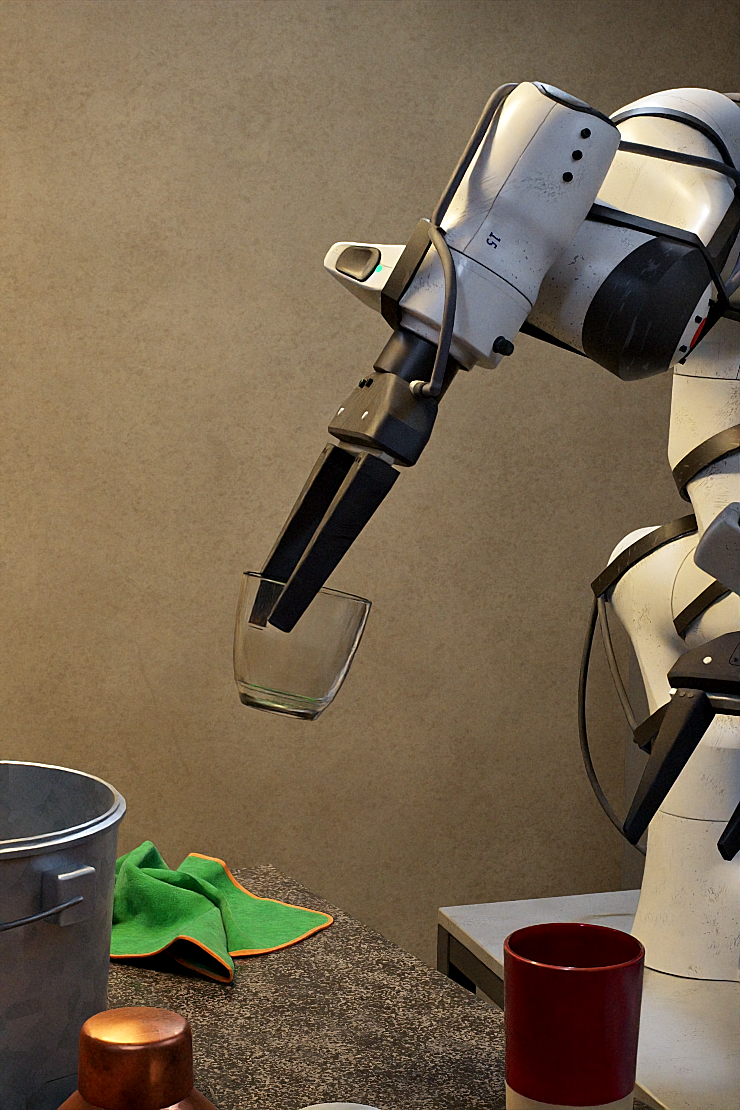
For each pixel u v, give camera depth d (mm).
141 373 2871
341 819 3113
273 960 1588
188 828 3001
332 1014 1484
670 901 1937
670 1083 1690
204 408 2920
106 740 2925
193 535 2940
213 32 2848
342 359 3006
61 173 2780
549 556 3213
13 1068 1246
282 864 3079
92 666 2900
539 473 3183
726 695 1446
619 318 1412
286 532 1426
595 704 3291
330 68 2933
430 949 3216
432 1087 1363
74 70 2768
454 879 3218
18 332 2785
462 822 3210
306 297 2967
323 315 2983
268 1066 1392
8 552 2822
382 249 1388
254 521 2980
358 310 3006
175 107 2839
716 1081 1695
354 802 3119
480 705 3195
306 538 1429
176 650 2953
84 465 2853
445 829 3198
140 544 2906
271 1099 1340
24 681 2858
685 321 1417
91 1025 856
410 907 3189
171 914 1633
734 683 1436
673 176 1588
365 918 3156
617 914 2096
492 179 1354
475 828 3222
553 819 3286
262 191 2913
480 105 3048
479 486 3139
